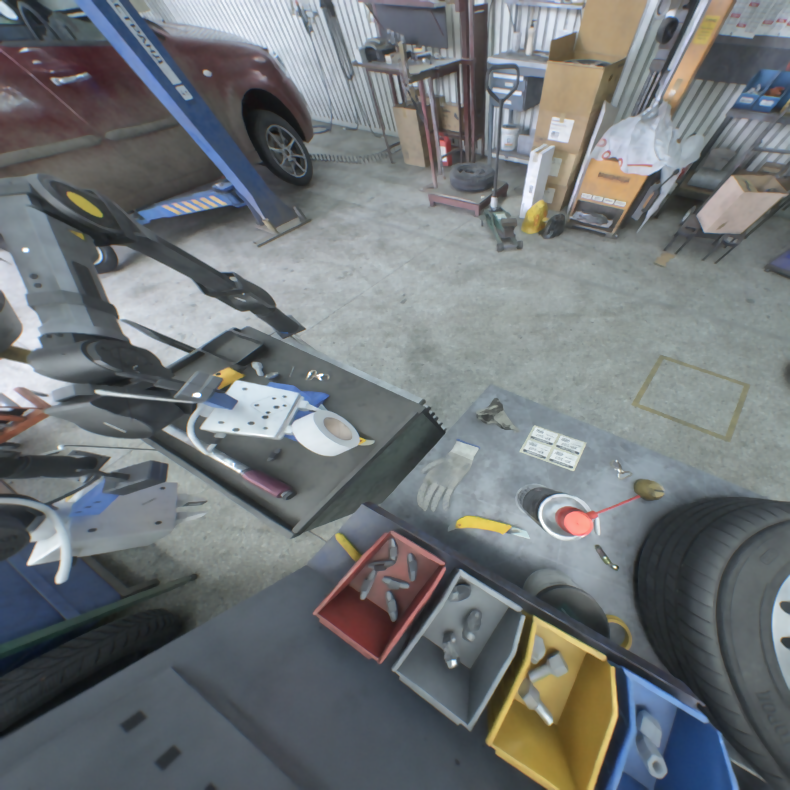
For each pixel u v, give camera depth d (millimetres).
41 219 249
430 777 189
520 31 2136
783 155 2112
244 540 1188
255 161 2310
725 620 325
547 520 350
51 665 701
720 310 1868
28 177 244
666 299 1923
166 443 522
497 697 243
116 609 869
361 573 321
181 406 311
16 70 1380
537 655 257
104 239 294
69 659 725
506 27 2150
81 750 126
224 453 498
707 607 339
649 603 417
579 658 283
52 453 496
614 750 219
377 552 331
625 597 467
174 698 158
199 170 2086
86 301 257
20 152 1502
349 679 229
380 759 185
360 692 222
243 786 138
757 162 2206
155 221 2441
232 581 1114
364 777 172
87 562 1046
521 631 259
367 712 210
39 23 1859
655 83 1752
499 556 498
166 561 1150
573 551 501
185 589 1102
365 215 2478
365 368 1638
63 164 1628
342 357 1679
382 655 239
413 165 2971
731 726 297
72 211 263
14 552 214
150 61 1413
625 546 505
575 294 1951
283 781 147
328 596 260
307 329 1795
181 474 1329
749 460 1354
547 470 575
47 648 854
